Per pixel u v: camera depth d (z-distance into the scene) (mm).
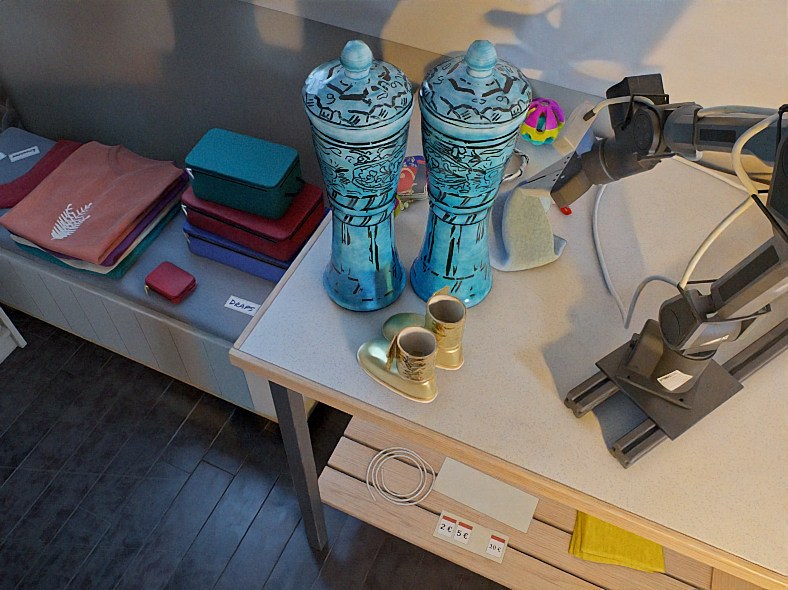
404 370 886
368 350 956
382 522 1471
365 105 752
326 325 1012
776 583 800
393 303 1039
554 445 899
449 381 956
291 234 1483
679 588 1395
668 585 1399
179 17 1535
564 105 1287
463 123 759
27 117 2099
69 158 1712
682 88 1129
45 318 1991
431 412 926
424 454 1568
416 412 926
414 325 884
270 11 1416
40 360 2002
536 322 1020
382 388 948
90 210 1617
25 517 1720
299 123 1619
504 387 952
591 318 1026
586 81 1216
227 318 1536
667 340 834
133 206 1616
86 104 1922
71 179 1676
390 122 763
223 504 1746
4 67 1959
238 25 1480
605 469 880
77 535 1694
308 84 779
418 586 1631
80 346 2035
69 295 1787
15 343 2021
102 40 1699
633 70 1135
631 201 1180
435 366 894
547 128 1209
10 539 1686
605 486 866
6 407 1907
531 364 975
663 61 1085
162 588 1621
